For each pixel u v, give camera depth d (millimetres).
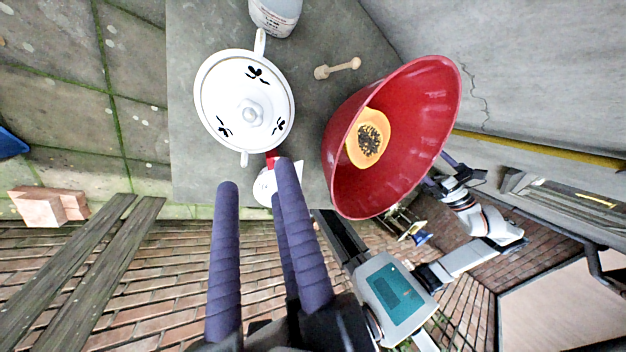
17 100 503
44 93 524
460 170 349
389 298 556
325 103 261
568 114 204
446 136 240
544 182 1289
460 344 1099
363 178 355
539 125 257
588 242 1343
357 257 890
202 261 935
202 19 144
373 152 312
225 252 72
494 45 167
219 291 61
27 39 446
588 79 150
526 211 1804
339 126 167
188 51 154
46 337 430
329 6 181
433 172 2838
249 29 164
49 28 454
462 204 336
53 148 615
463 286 1866
